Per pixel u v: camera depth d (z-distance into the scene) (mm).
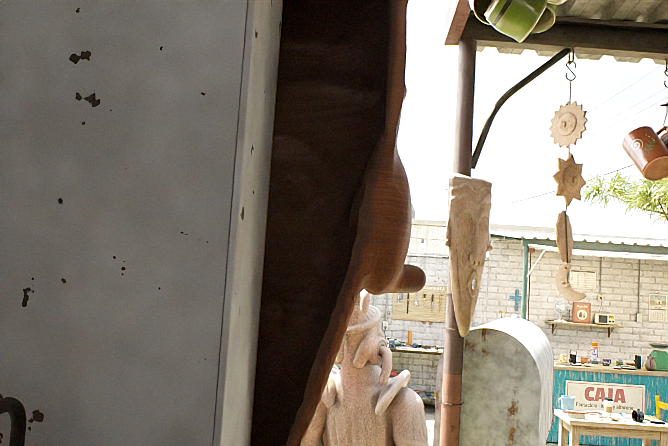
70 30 290
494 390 1811
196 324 275
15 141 286
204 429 271
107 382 274
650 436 4989
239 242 285
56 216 282
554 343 8421
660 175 1855
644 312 8423
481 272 1831
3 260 281
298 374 405
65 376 275
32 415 274
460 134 1871
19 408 240
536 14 1091
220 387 273
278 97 479
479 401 1825
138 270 278
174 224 280
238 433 313
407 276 394
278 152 467
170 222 280
